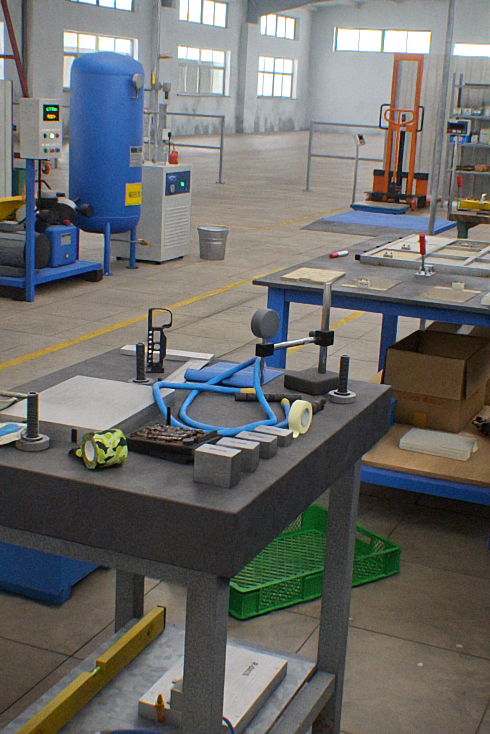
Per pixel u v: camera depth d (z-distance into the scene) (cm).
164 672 227.5
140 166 824.9
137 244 885.6
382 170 1448.6
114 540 161.2
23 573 301.1
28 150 679.4
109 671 222.3
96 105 794.1
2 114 1155.4
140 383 209.8
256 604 302.8
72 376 217.8
